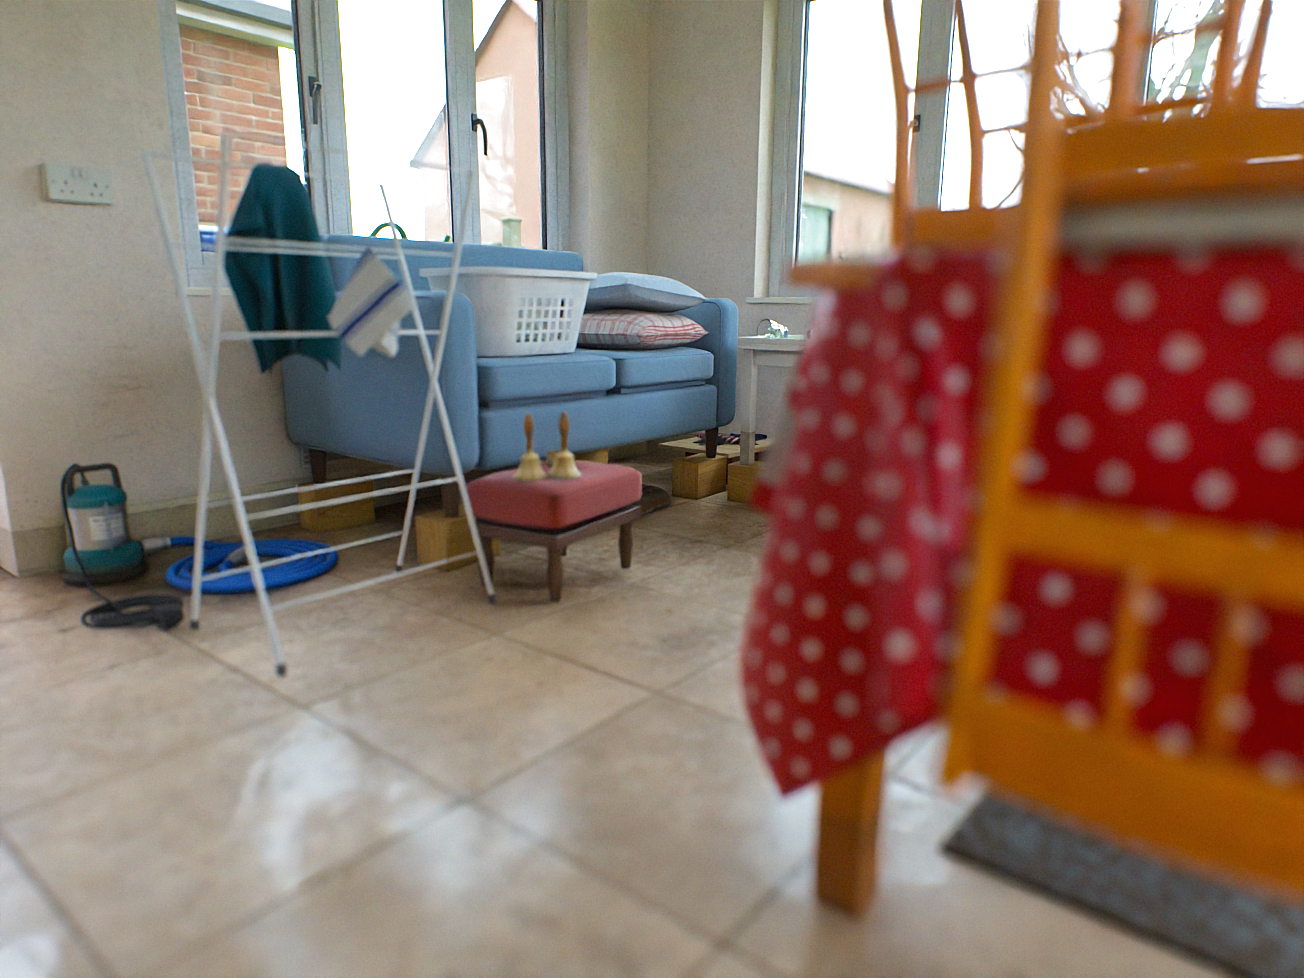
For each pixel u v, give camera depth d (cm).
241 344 257.1
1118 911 99.5
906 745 138.8
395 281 174.0
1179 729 68.7
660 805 121.6
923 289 75.9
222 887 103.7
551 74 354.3
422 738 139.9
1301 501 62.2
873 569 87.0
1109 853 110.7
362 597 207.3
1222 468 64.7
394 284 173.9
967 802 122.9
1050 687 73.5
